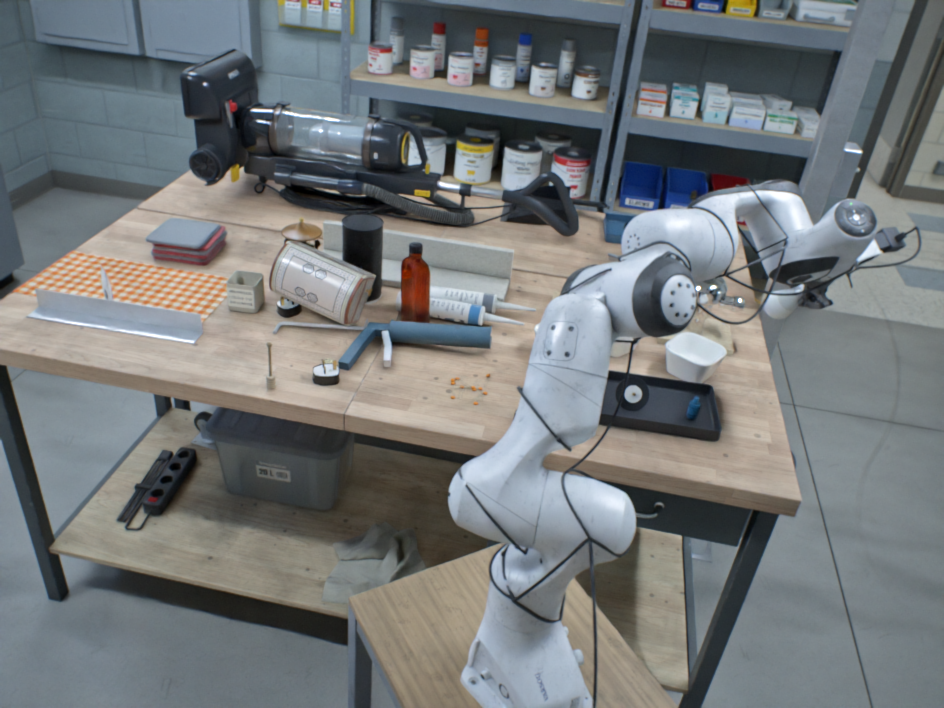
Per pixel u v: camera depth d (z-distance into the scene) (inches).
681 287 42.13
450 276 83.28
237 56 95.56
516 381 69.46
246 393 65.00
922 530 109.58
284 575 84.10
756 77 142.23
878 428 128.92
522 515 41.42
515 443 42.20
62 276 78.47
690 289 42.58
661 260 43.15
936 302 168.96
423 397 66.43
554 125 153.76
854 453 122.89
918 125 211.78
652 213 45.84
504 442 42.88
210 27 151.68
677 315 42.09
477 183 145.97
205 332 72.12
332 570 85.17
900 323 159.76
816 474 117.91
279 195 99.34
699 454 62.96
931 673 89.98
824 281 56.68
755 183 145.01
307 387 66.34
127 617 87.87
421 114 155.30
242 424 89.24
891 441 126.24
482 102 136.02
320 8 150.06
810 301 61.55
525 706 45.48
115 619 87.54
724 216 48.10
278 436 88.00
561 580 43.22
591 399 42.02
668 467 61.33
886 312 163.30
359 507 93.35
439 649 50.83
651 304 41.83
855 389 138.10
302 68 157.77
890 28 134.15
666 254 43.50
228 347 70.39
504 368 71.02
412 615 52.87
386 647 50.65
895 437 127.22
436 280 82.29
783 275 52.77
